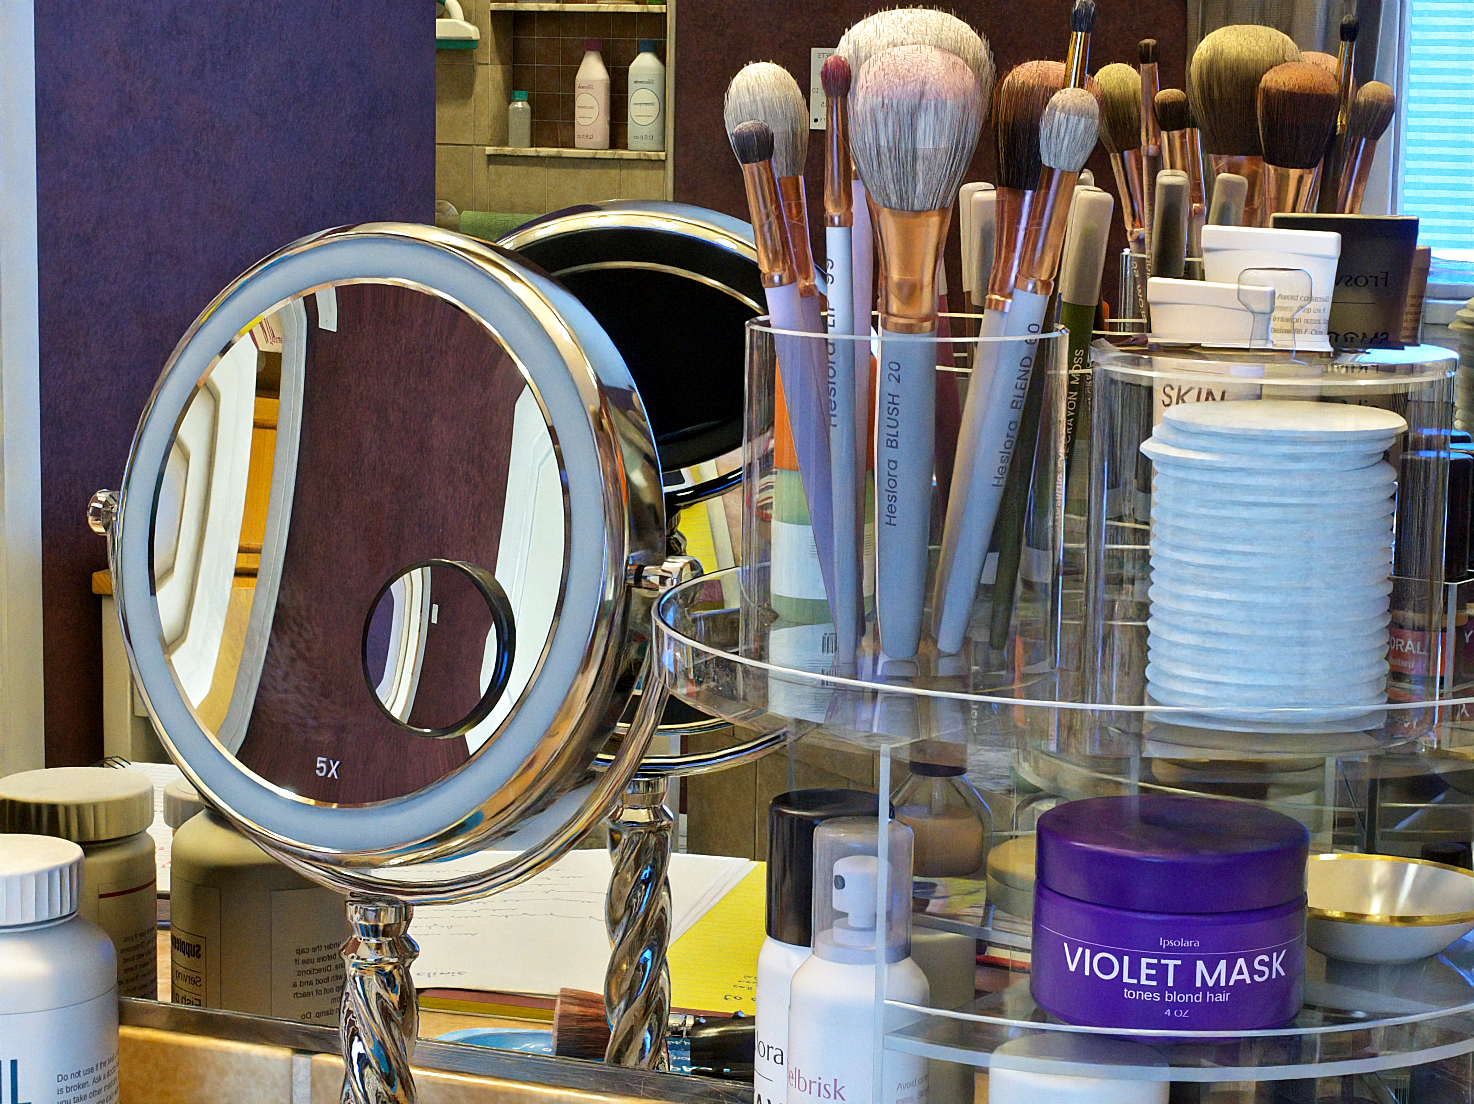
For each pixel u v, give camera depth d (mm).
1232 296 975
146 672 1132
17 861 1177
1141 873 863
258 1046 1268
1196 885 861
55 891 1174
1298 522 843
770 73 943
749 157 901
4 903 1164
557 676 1042
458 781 1061
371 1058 1118
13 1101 1163
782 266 908
